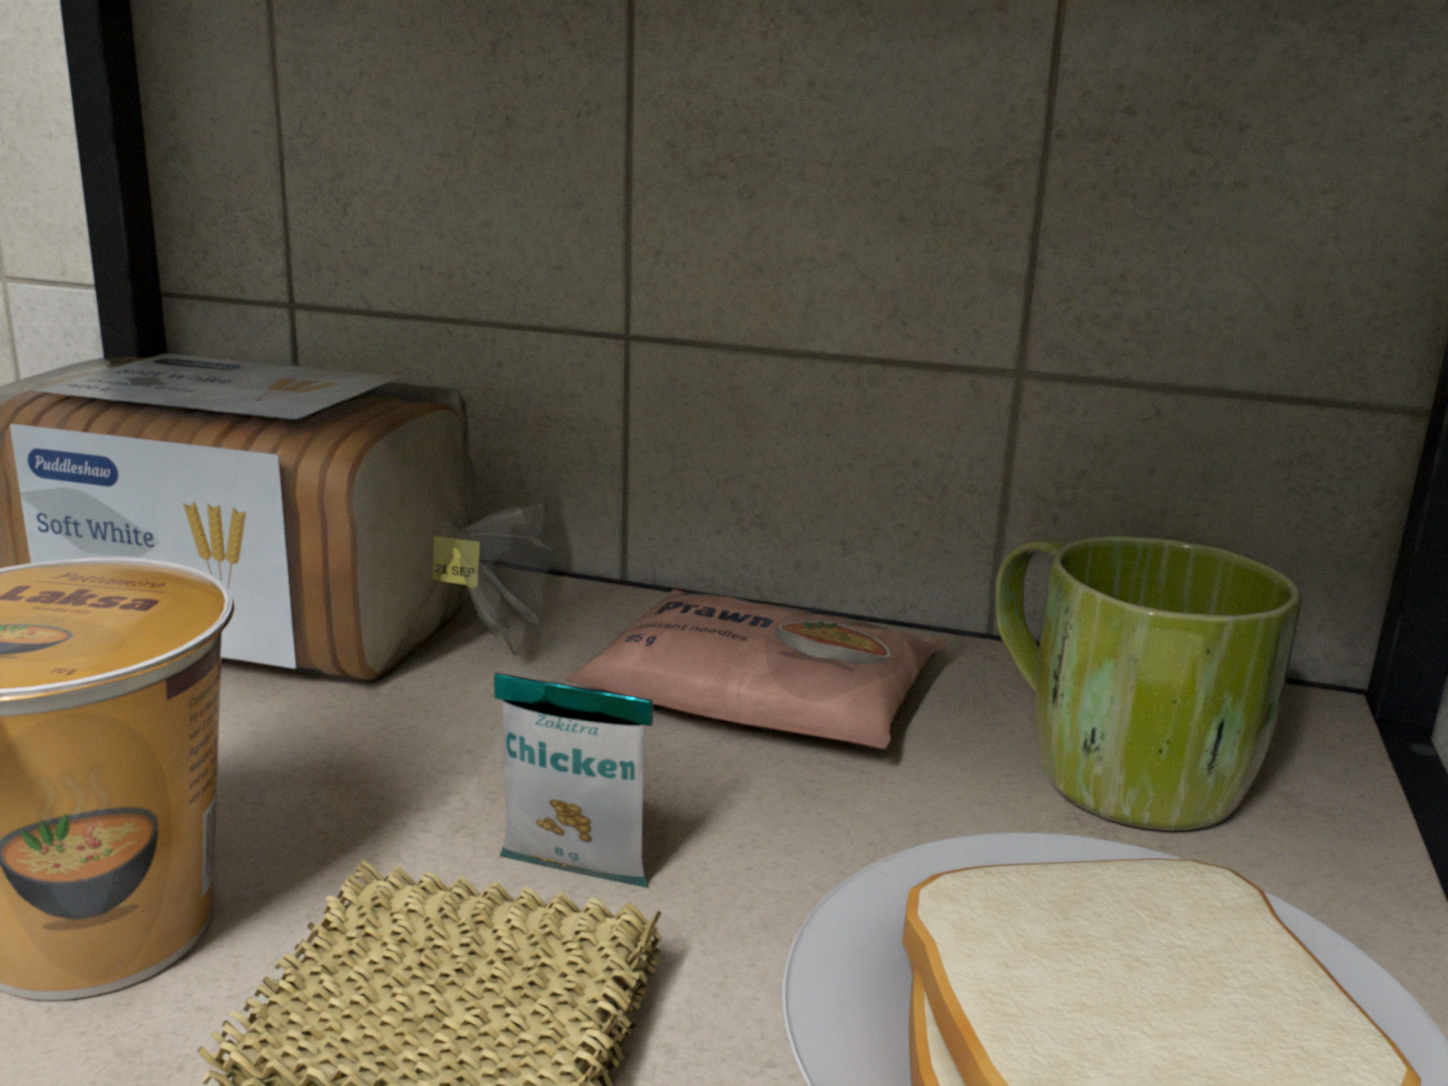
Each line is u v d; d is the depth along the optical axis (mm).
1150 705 446
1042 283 591
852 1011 354
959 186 588
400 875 429
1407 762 534
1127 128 560
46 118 719
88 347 760
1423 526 542
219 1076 320
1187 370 585
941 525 642
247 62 673
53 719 325
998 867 384
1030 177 578
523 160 645
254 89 676
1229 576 500
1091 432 606
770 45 593
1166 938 357
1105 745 459
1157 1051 313
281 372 605
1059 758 480
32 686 320
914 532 647
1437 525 540
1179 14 541
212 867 394
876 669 532
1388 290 550
